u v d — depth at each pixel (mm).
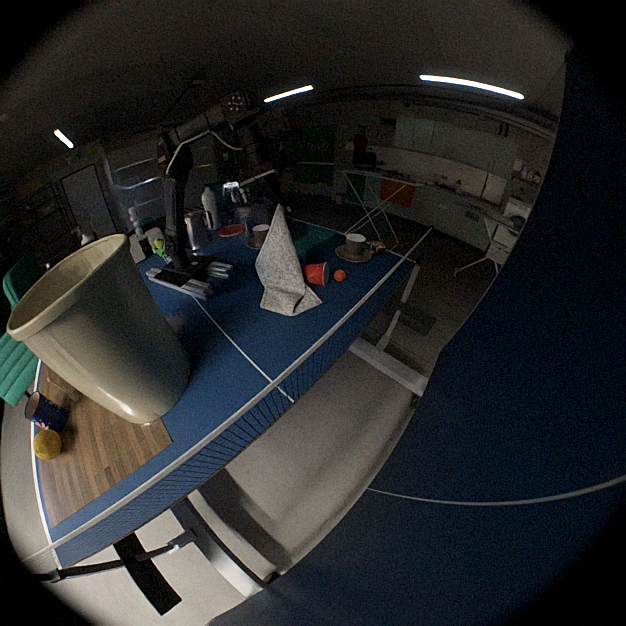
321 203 4315
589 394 55
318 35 849
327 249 811
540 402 126
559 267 171
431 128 2211
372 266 720
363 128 3248
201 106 2748
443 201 2721
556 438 72
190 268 617
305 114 3800
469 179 2490
